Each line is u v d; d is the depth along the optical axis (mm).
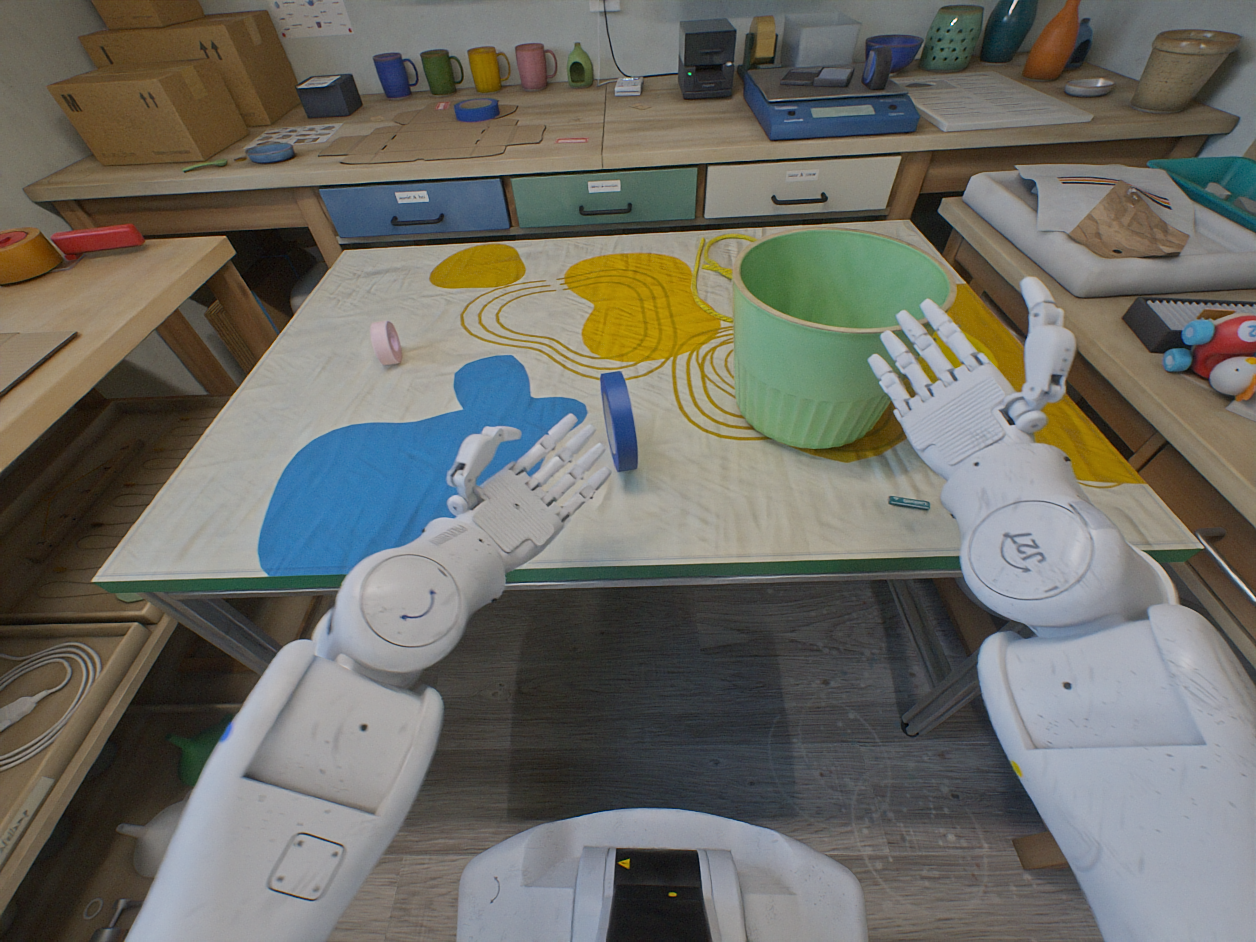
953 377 426
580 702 1216
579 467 503
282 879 233
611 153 1100
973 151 1125
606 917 572
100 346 733
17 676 787
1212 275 791
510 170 1122
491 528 417
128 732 1093
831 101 1099
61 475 1079
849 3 1430
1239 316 629
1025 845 963
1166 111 1078
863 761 1104
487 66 1446
